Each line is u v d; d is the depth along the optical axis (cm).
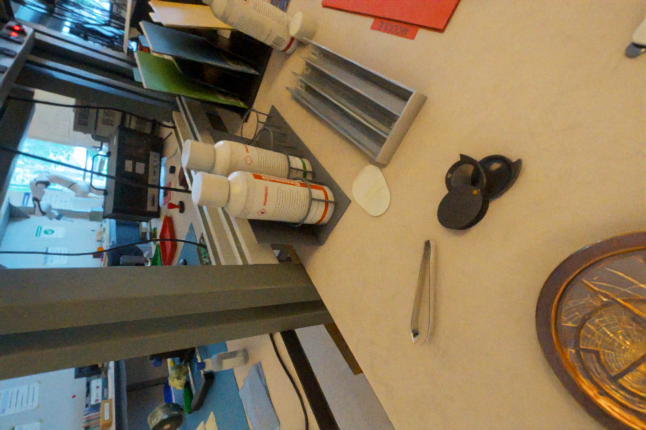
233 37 87.7
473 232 31.7
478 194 30.0
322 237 50.4
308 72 55.6
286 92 63.6
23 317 30.9
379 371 39.7
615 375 21.9
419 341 35.6
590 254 23.0
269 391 59.9
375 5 44.8
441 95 35.8
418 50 38.8
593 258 22.9
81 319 34.5
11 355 33.6
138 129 161.0
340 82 49.8
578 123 25.7
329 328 117.5
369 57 45.5
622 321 21.9
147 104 99.7
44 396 261.3
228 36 93.3
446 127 35.0
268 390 60.2
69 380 277.6
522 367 27.5
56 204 409.9
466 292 31.8
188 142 42.9
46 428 246.8
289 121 61.8
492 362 29.4
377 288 41.0
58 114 483.3
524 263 28.0
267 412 59.9
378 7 44.2
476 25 33.2
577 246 25.1
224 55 76.1
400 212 39.1
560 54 27.1
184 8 74.7
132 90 102.2
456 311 32.5
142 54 81.6
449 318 33.0
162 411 96.3
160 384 302.4
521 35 29.6
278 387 57.6
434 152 36.0
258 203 40.5
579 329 23.6
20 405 250.2
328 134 51.7
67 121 494.4
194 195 38.8
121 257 218.9
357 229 44.7
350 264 45.3
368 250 42.8
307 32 56.5
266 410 60.2
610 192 23.8
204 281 42.2
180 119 101.5
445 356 33.0
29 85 84.0
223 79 82.2
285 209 43.4
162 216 144.4
